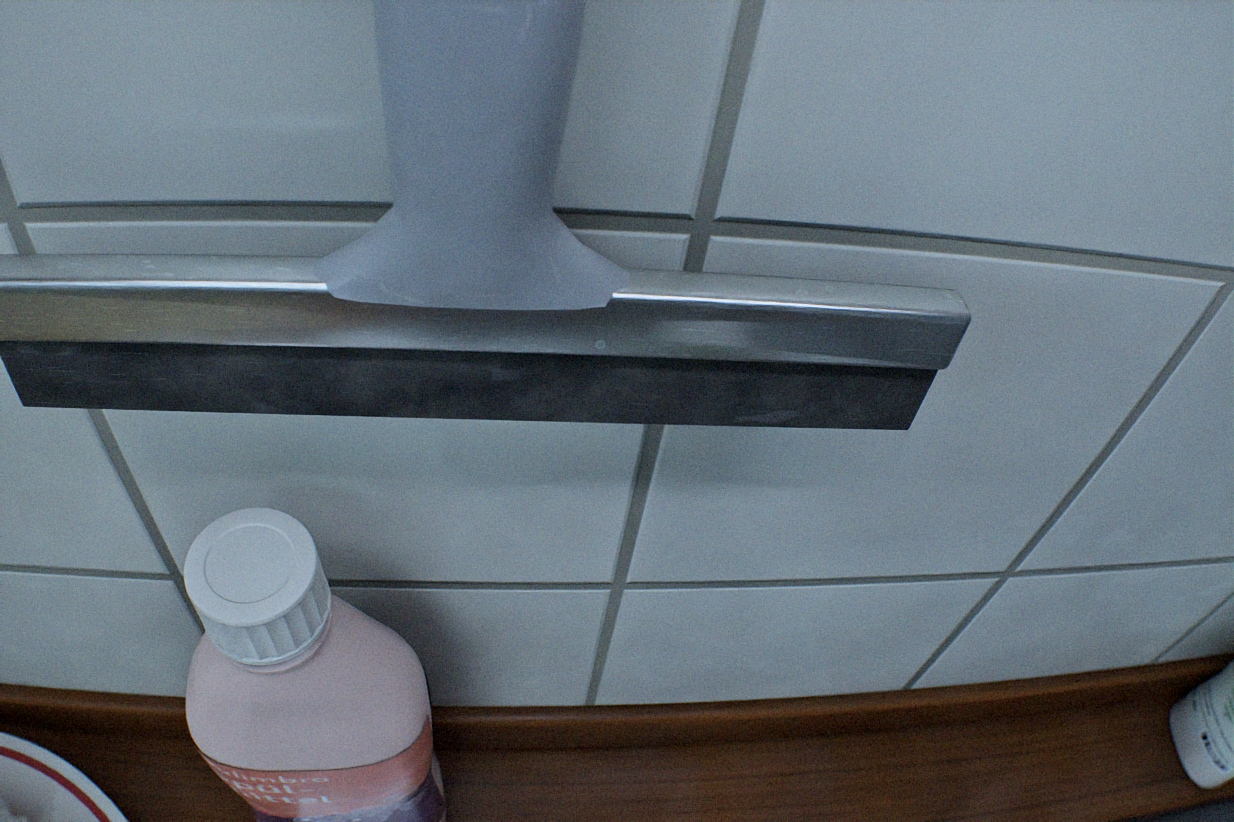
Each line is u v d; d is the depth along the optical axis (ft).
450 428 0.762
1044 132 0.570
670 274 0.546
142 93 0.497
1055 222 0.632
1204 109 0.555
